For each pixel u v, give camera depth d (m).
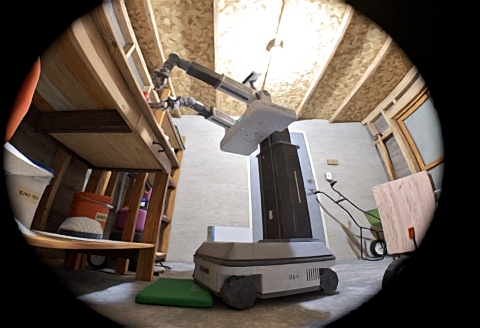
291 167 1.094
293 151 1.169
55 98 0.716
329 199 2.328
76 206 0.928
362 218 2.194
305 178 2.473
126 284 0.810
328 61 1.932
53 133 0.799
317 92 2.491
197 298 0.596
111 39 0.491
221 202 2.297
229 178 2.466
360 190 2.392
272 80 2.341
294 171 1.087
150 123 0.895
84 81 0.640
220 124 1.398
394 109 2.273
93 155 1.019
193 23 1.680
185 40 1.856
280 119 1.090
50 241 0.351
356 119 2.988
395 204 1.470
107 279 0.855
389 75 2.085
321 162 2.611
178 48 1.946
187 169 2.527
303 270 0.697
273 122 1.119
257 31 1.745
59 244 0.378
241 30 1.743
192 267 1.585
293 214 0.939
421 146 1.962
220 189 2.384
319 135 2.863
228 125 1.416
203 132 2.860
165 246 1.963
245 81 1.595
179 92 2.581
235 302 0.566
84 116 0.774
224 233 1.835
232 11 1.563
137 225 1.298
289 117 1.072
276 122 1.118
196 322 0.447
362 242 2.040
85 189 1.198
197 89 2.524
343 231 2.116
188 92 2.579
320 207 2.268
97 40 0.465
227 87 1.127
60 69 0.577
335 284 0.727
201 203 2.287
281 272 0.662
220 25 1.699
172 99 1.070
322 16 1.533
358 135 2.883
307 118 3.038
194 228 2.133
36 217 0.840
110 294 0.615
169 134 2.280
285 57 2.015
